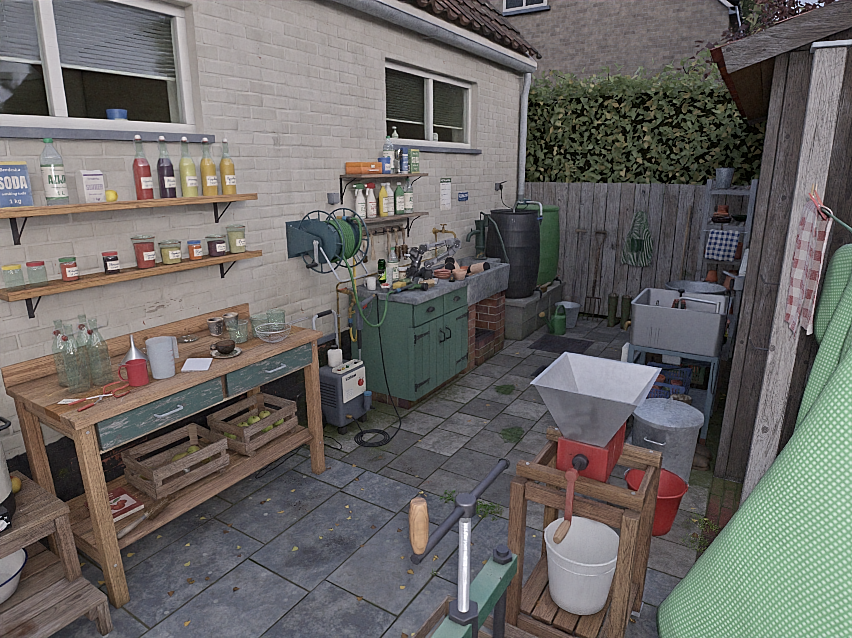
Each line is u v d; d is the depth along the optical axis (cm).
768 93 383.8
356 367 372.0
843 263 70.5
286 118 337.3
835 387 43.5
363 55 390.2
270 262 343.2
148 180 252.9
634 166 616.2
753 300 287.0
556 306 613.4
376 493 301.6
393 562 247.6
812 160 159.8
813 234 123.4
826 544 42.4
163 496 248.4
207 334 297.2
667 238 589.8
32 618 193.4
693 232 574.3
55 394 217.1
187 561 248.0
